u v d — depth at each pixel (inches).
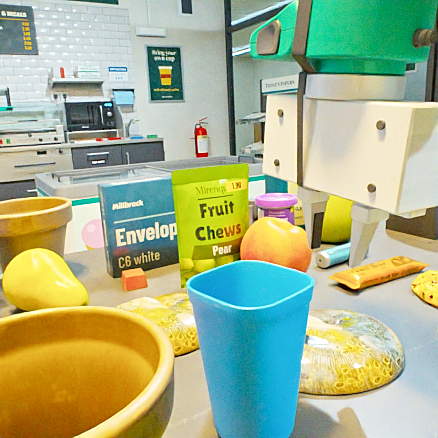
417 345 14.14
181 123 199.99
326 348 12.50
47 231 20.09
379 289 18.70
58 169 149.88
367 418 10.90
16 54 160.70
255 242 18.41
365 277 18.72
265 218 19.17
